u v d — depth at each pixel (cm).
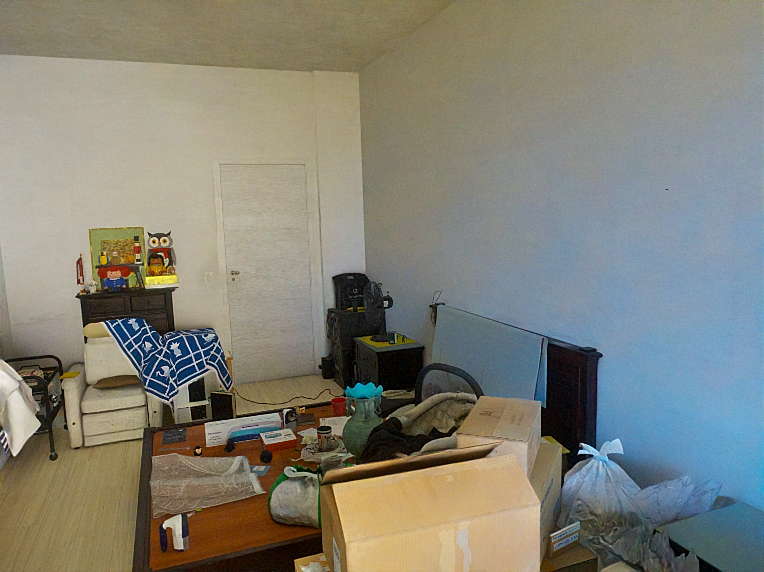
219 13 382.2
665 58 225.7
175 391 413.6
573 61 274.6
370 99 532.7
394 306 516.4
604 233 264.2
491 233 354.8
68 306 496.1
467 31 363.0
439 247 423.1
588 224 273.6
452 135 391.6
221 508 260.8
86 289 499.6
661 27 226.3
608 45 253.0
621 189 252.4
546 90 295.0
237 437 336.1
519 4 310.6
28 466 386.8
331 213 563.8
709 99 209.3
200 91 514.3
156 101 502.5
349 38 446.6
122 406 416.0
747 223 199.4
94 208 494.7
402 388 455.0
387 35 442.2
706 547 179.7
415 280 468.5
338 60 510.2
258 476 291.6
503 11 325.0
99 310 467.9
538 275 313.4
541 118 300.6
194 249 527.7
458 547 136.4
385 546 130.6
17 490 352.7
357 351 492.2
